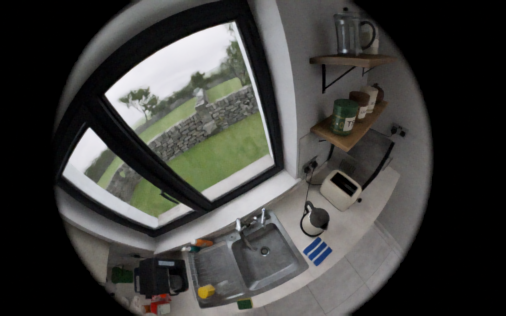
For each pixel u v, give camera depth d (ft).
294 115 1.462
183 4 0.496
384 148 1.630
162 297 1.432
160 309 1.052
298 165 2.240
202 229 2.456
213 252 2.349
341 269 2.425
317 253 1.641
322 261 1.492
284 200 2.768
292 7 0.572
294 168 2.347
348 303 1.307
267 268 2.117
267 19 0.750
